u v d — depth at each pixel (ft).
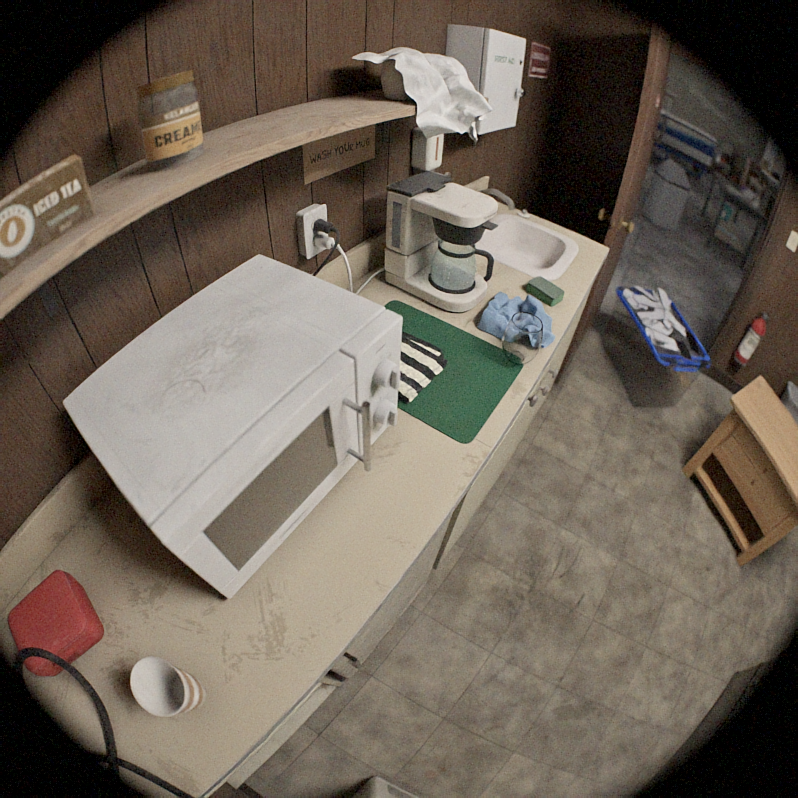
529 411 4.593
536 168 6.421
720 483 5.401
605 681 3.871
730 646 3.803
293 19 1.594
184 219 1.968
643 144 3.888
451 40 2.692
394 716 3.750
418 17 2.279
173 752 1.292
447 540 3.888
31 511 1.743
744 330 6.171
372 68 2.359
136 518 2.157
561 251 4.480
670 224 12.301
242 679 1.648
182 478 1.427
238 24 1.373
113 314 1.867
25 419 1.563
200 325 1.971
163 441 1.525
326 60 2.015
